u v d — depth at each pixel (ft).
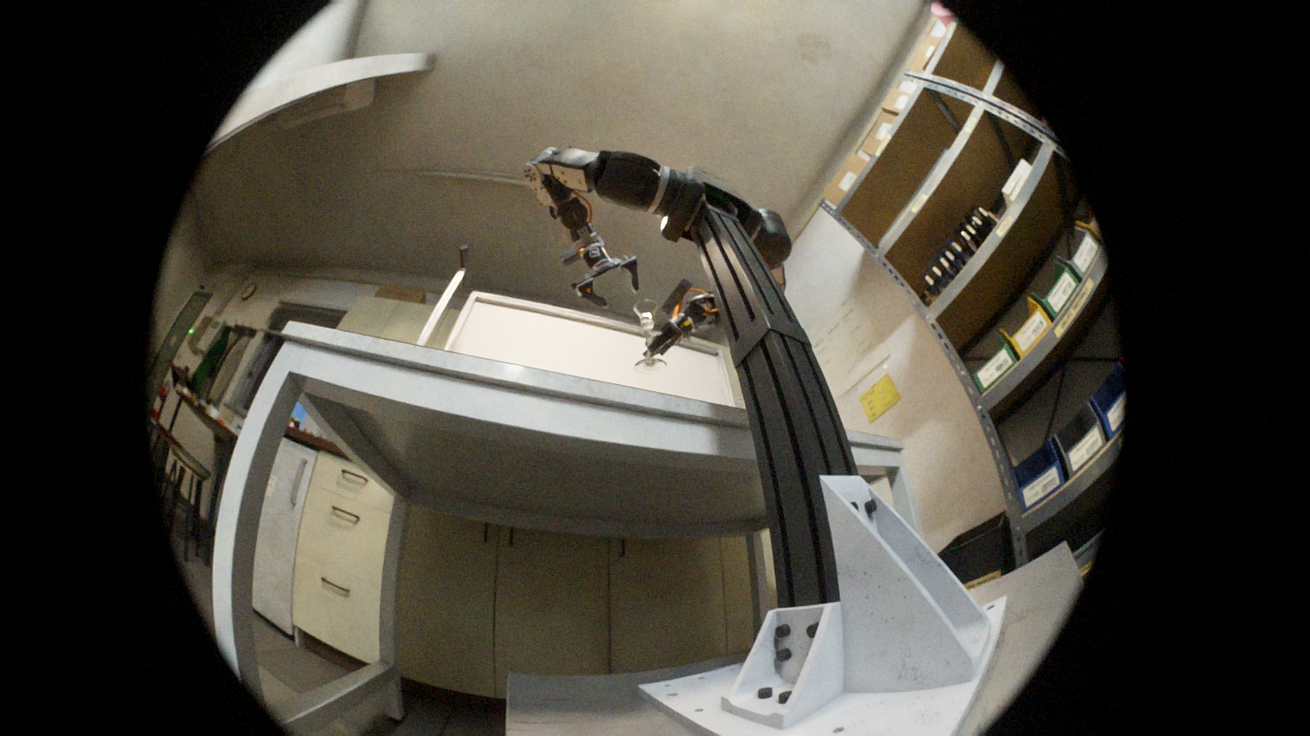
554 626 2.652
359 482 2.605
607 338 4.681
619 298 8.426
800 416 0.699
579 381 1.190
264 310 4.120
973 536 1.679
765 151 4.898
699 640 2.994
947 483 2.355
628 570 3.332
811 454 0.638
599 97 4.073
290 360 0.721
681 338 2.450
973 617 0.194
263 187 2.525
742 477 2.005
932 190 1.687
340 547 2.063
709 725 0.325
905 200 2.772
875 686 0.242
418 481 2.197
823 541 0.533
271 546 1.433
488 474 1.898
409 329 4.968
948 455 2.439
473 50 2.667
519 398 1.093
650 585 3.296
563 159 1.542
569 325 4.563
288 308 4.644
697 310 2.595
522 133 4.545
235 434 1.693
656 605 3.158
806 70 3.064
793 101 3.775
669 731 0.350
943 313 1.957
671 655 2.791
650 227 6.665
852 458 0.685
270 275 4.617
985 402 1.336
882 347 3.796
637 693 0.589
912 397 3.178
